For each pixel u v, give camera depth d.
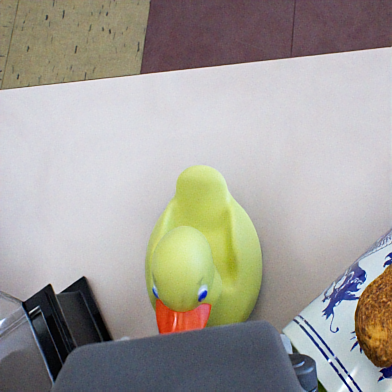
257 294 0.333
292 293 0.354
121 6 1.309
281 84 0.389
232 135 0.386
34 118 0.414
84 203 0.392
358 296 0.265
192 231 0.289
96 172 0.396
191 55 1.249
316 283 0.353
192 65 1.243
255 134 0.383
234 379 0.071
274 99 0.387
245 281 0.322
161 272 0.281
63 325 0.323
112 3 1.315
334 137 0.374
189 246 0.282
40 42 1.322
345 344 0.254
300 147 0.376
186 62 1.247
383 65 0.380
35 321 0.326
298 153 0.375
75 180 0.397
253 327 0.086
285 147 0.378
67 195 0.395
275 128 0.382
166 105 0.399
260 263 0.333
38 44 1.322
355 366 0.247
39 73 1.302
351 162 0.368
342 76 0.383
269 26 1.235
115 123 0.402
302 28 1.221
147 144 0.394
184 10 1.280
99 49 1.291
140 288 0.371
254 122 0.385
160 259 0.282
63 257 0.385
